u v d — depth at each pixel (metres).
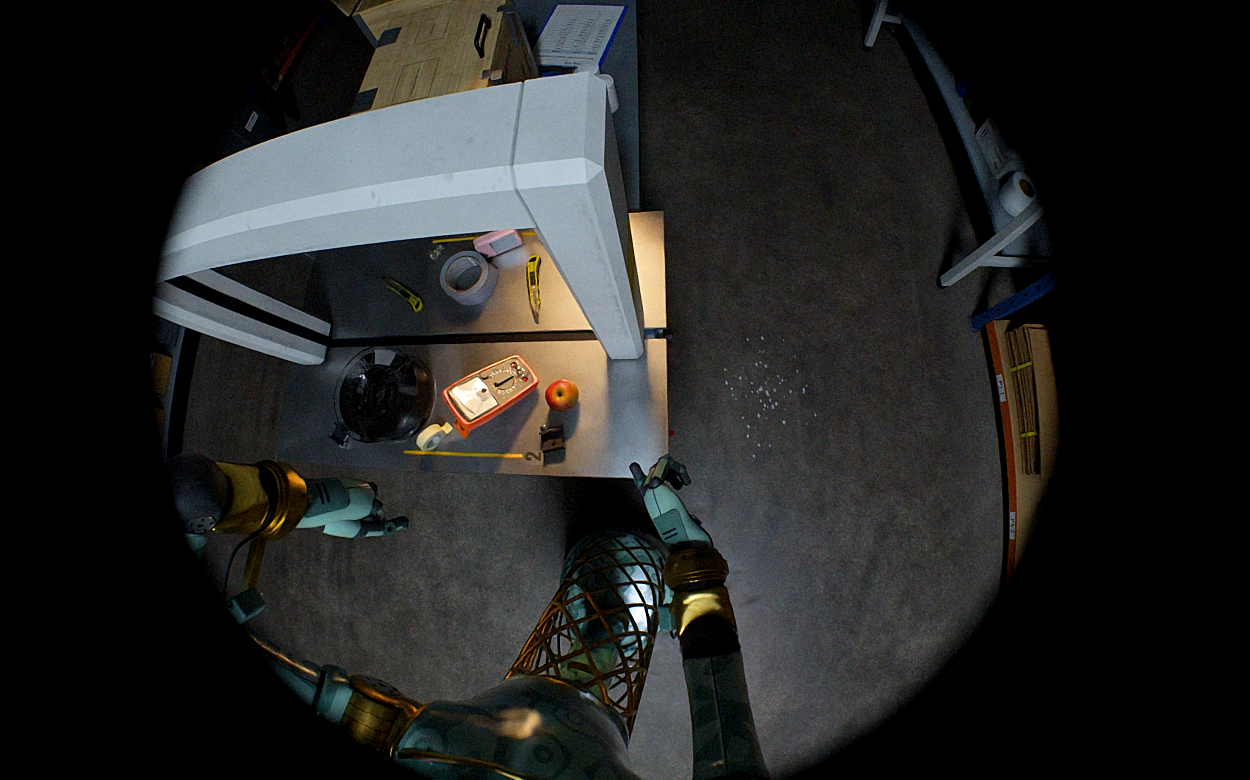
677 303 1.619
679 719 1.240
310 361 0.846
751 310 1.568
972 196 1.549
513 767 0.298
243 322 0.671
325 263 0.959
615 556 1.247
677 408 1.514
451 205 0.304
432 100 0.309
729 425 1.472
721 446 1.457
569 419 0.770
